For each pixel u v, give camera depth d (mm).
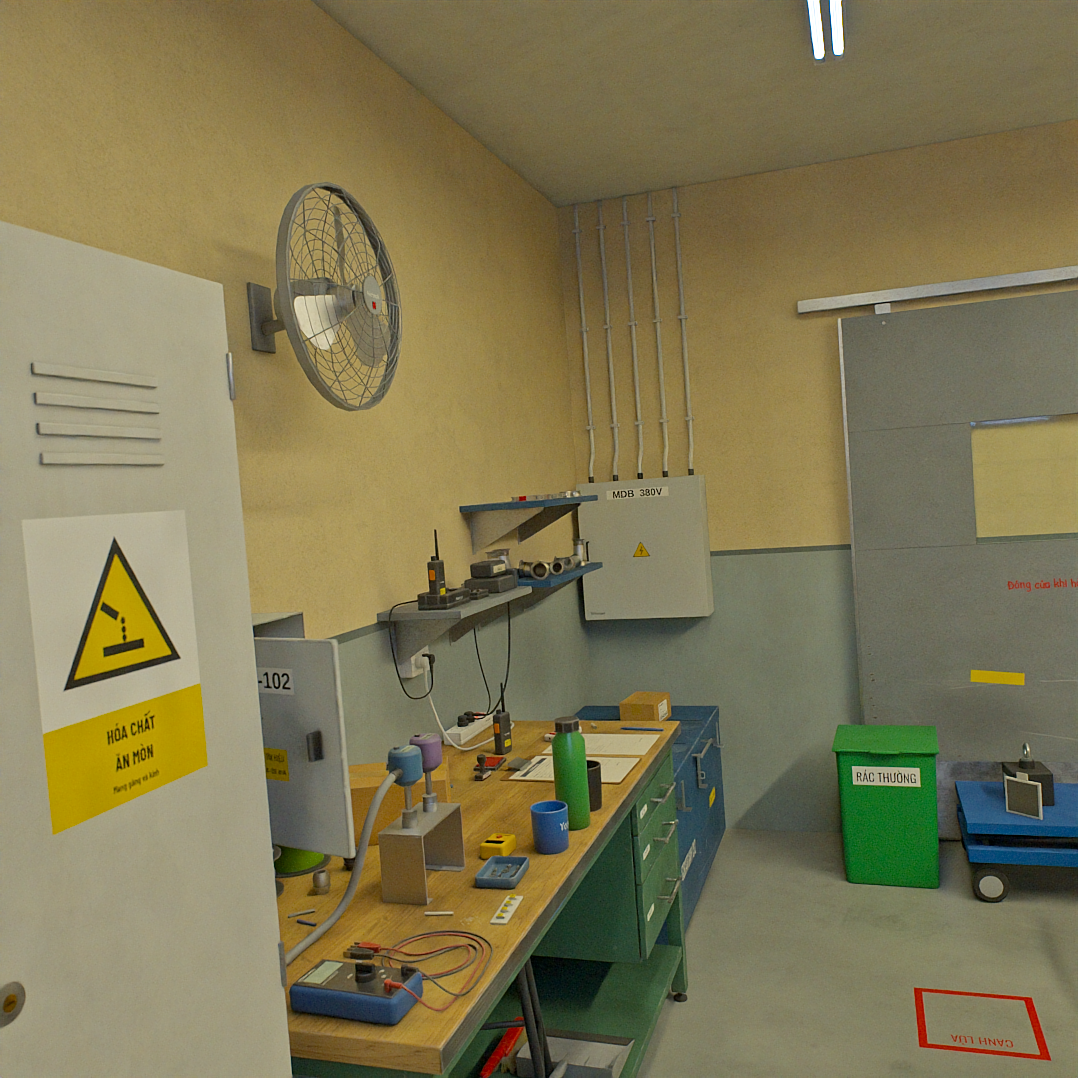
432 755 1893
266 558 2202
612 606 4418
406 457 2902
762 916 3564
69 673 999
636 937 2573
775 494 4317
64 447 1010
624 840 2565
